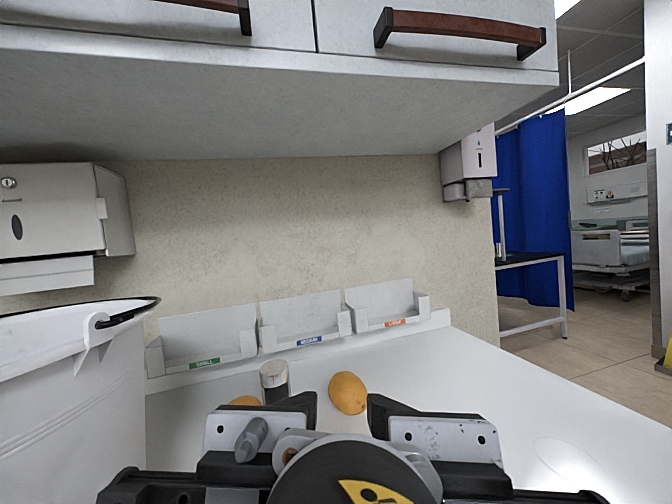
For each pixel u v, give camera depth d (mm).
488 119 560
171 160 603
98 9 275
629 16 1809
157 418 507
